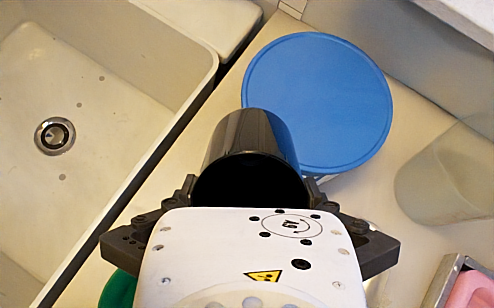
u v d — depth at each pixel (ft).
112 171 2.841
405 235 1.806
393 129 1.953
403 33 1.772
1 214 2.676
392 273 1.751
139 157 2.890
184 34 2.061
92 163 2.843
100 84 3.020
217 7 2.127
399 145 1.932
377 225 1.806
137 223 0.771
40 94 2.949
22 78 2.971
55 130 2.872
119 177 2.834
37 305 1.627
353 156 1.469
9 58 3.007
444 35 1.650
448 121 1.999
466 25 1.319
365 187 1.852
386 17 1.752
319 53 1.579
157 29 2.162
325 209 0.806
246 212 0.723
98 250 1.654
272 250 0.582
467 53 1.656
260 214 0.713
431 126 1.980
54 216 2.711
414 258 1.780
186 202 0.850
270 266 0.541
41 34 3.091
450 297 1.624
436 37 1.683
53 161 2.818
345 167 1.447
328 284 0.516
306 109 1.503
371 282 1.697
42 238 2.661
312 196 0.857
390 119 1.522
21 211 2.696
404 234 1.807
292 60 1.558
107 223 1.894
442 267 1.743
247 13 2.135
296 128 1.477
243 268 0.534
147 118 2.981
